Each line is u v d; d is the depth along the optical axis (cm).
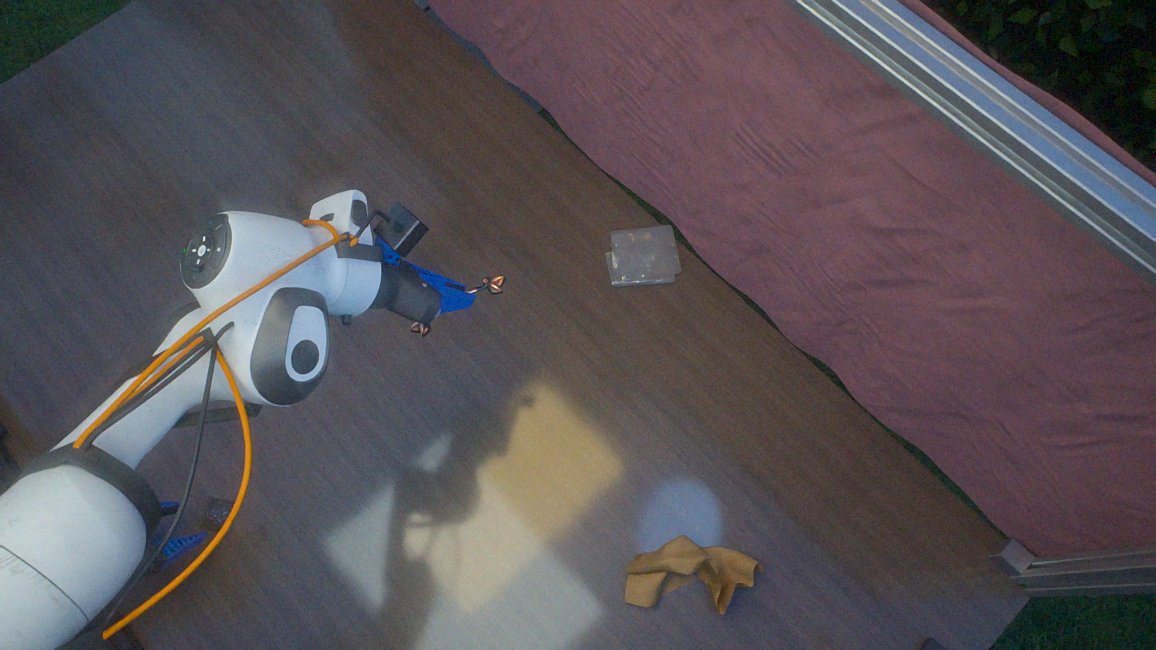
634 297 130.3
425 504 119.0
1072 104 165.6
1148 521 87.9
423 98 144.5
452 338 128.2
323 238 75.4
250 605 114.2
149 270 133.1
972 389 97.4
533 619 113.1
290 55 148.4
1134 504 87.8
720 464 120.5
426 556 116.4
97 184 139.2
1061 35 153.3
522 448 121.8
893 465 120.1
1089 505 94.6
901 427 119.0
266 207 137.1
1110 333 73.7
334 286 75.5
